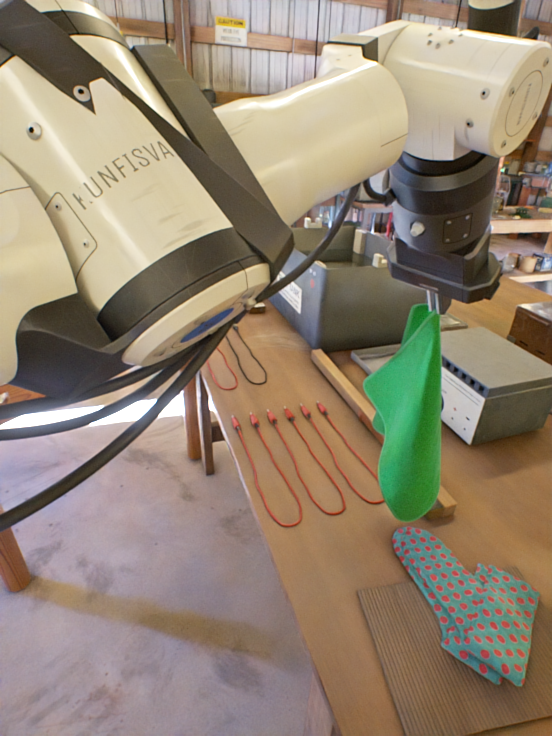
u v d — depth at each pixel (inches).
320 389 39.48
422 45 11.43
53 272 6.08
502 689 18.48
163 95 7.15
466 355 34.45
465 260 15.90
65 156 6.00
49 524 66.01
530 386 31.85
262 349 45.87
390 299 45.15
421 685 18.49
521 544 25.42
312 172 9.22
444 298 19.37
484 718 17.52
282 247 7.23
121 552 62.39
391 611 21.33
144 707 45.96
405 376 23.10
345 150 9.58
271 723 45.25
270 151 8.49
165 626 53.52
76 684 47.52
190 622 54.11
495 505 28.04
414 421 22.37
